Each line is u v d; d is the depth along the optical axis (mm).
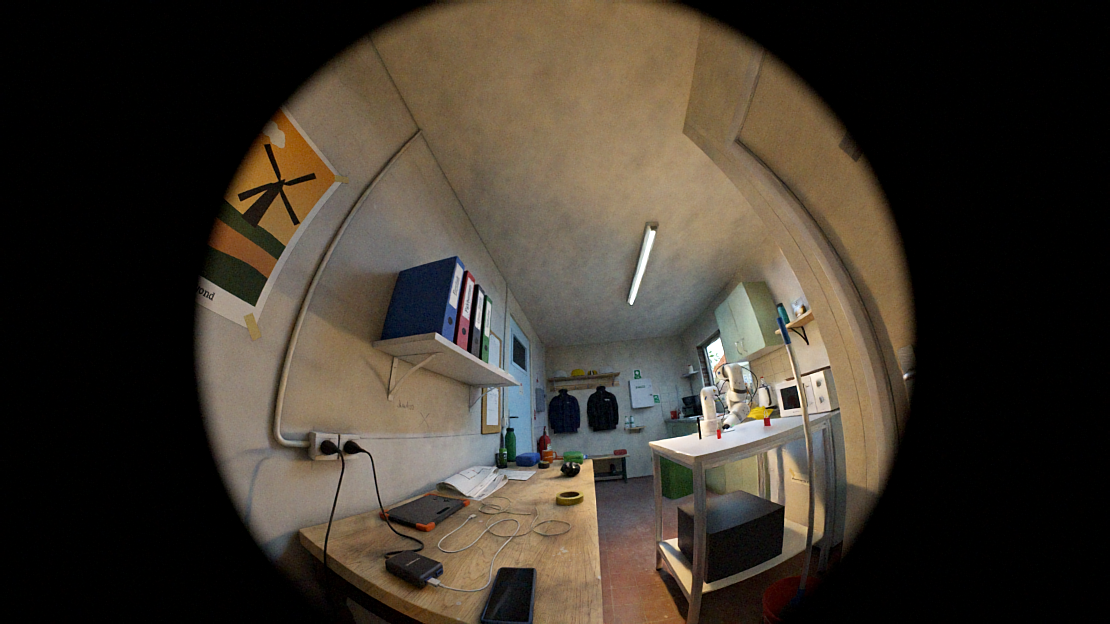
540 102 733
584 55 513
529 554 369
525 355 2834
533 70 579
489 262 1764
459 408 1137
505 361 1971
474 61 502
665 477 2151
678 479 2046
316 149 305
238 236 171
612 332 3634
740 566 504
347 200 473
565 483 958
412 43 344
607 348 4017
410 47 358
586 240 1706
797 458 808
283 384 296
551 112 786
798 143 279
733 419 875
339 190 433
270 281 272
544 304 2675
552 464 1446
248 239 197
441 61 465
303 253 357
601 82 633
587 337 3799
